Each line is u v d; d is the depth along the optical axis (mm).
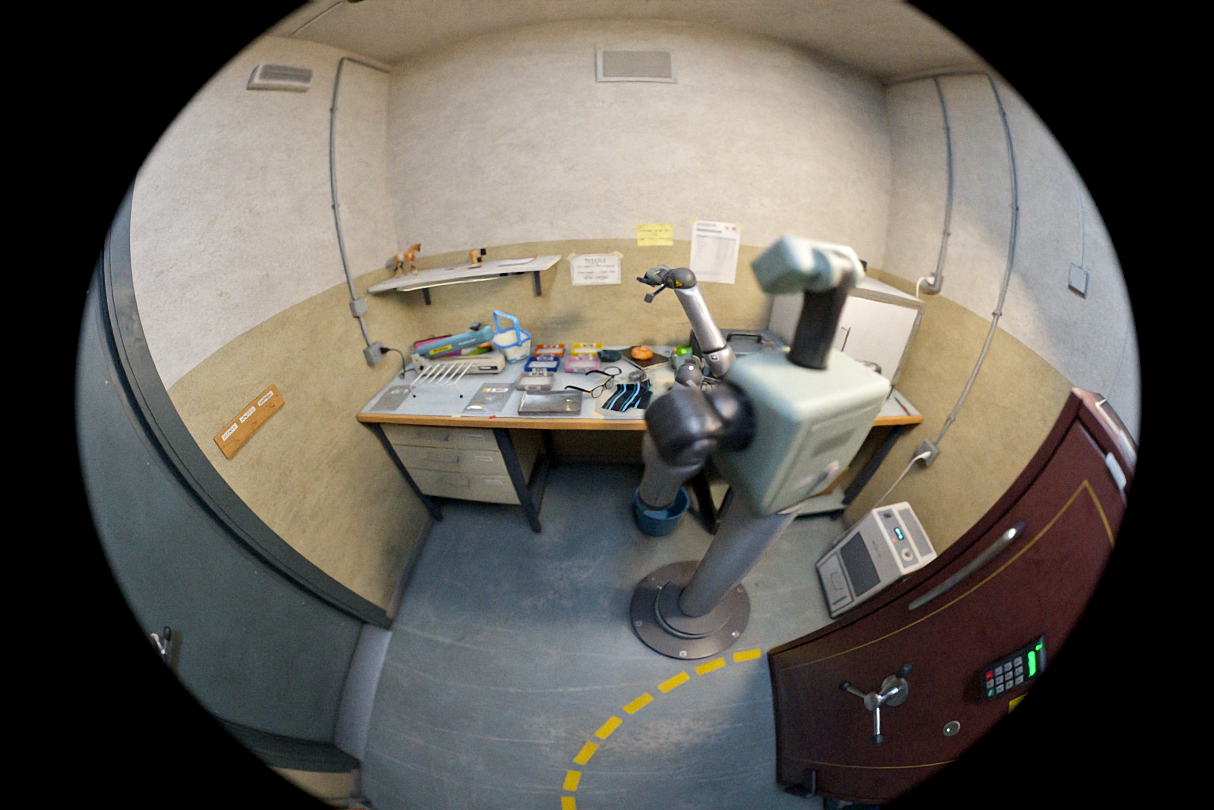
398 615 1077
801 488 503
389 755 358
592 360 1386
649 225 1197
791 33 410
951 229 636
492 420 1044
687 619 1048
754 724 633
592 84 794
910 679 233
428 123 859
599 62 708
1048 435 148
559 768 504
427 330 1526
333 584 774
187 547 257
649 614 1154
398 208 1116
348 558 910
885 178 873
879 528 889
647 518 1454
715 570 774
